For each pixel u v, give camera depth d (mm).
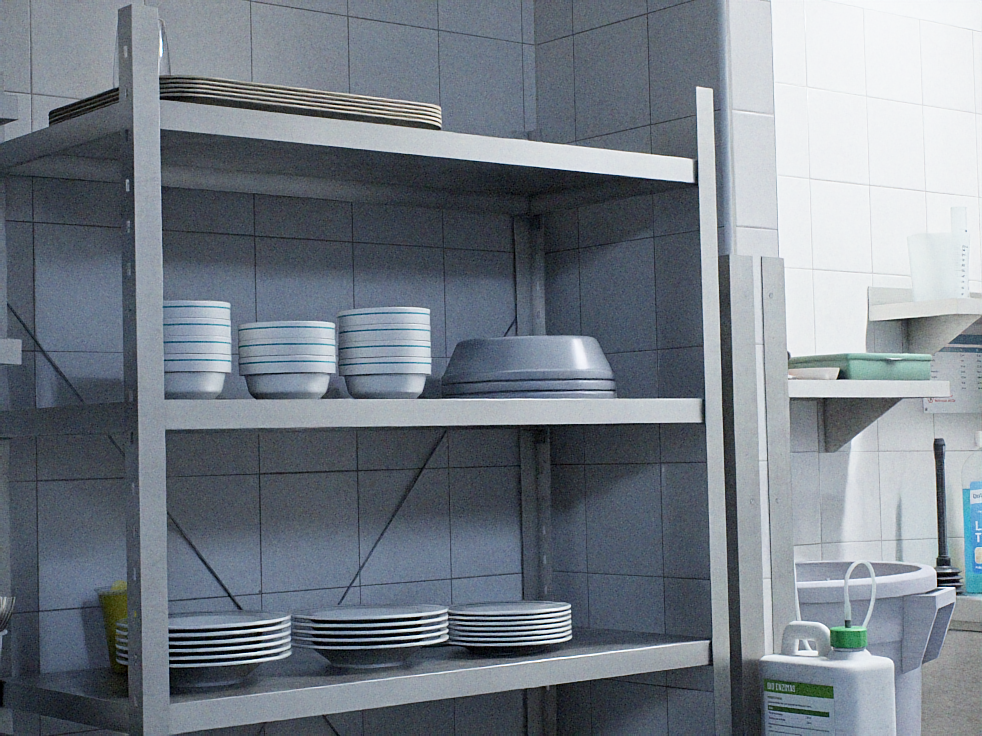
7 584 2525
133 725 2182
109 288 2656
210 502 2742
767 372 2867
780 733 2734
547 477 3106
